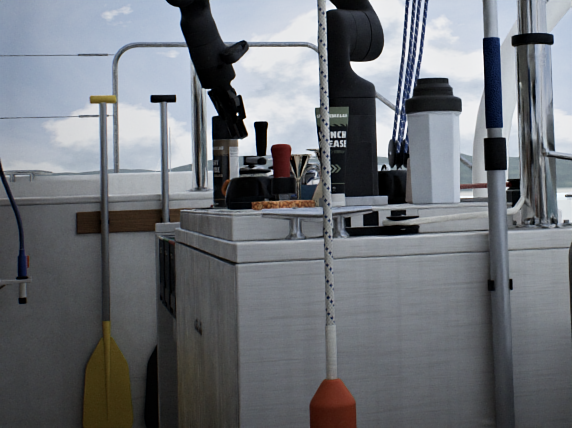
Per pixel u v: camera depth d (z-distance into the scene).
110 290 4.693
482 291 1.960
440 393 1.930
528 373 1.970
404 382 1.916
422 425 1.919
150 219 4.738
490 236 1.945
